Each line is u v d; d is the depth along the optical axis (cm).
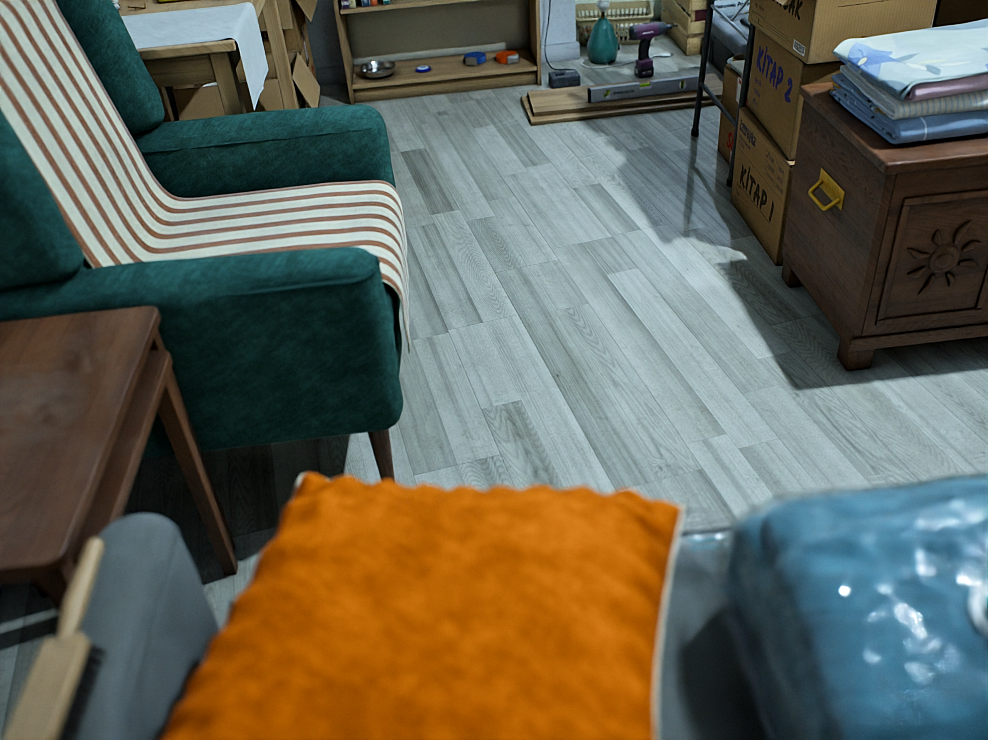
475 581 75.5
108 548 96.8
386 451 176.5
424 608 74.1
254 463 193.6
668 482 179.9
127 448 122.2
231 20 206.7
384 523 84.0
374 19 372.6
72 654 81.5
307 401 159.0
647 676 72.5
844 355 203.7
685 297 233.8
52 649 82.5
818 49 208.5
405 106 361.5
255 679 71.3
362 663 70.7
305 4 331.8
